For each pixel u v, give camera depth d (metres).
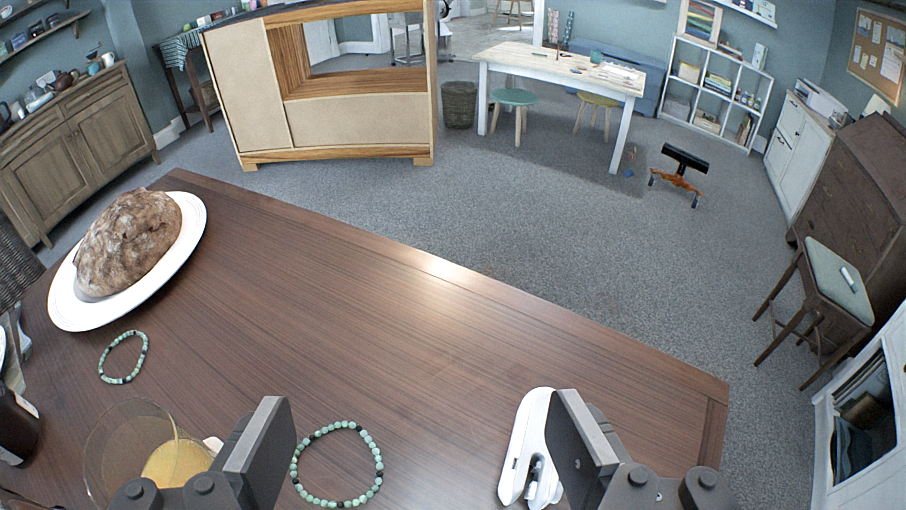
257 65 1.623
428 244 1.548
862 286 0.597
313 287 0.384
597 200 1.684
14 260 0.559
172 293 0.399
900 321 0.390
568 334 0.320
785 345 1.016
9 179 1.464
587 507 0.081
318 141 1.951
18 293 0.580
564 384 0.288
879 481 0.301
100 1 1.666
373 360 0.321
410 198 1.776
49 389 0.317
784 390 0.899
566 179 1.817
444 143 2.140
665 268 1.356
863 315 0.545
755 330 1.092
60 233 2.061
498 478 0.246
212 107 2.625
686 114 2.280
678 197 1.688
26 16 1.227
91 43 1.815
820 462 0.648
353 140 1.922
